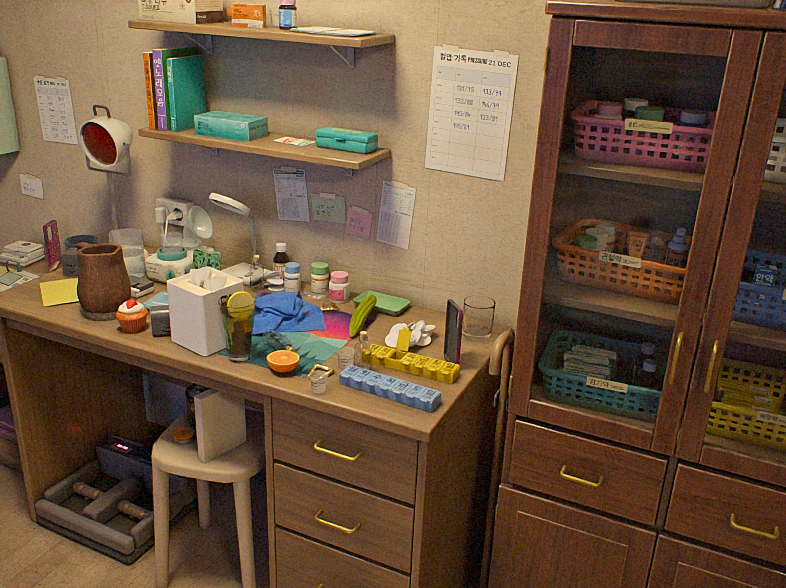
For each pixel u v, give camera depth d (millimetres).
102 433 2528
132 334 1898
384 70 1931
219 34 1892
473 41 1810
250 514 1978
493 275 1993
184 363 1789
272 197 2211
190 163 2298
